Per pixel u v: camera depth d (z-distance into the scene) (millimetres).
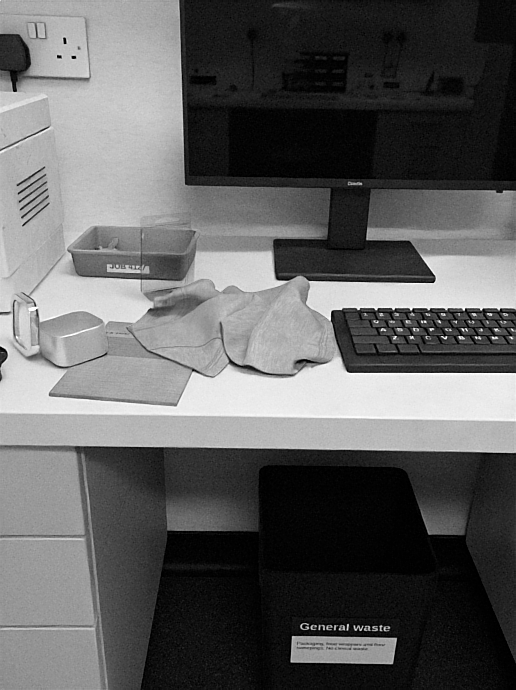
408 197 1147
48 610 763
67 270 986
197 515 1436
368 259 1023
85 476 710
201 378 692
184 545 1467
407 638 1027
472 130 956
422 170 979
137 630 1065
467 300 907
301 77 926
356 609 999
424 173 981
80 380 674
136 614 1051
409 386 685
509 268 1033
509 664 1289
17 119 831
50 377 688
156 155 1116
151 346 743
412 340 744
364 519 1239
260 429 634
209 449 1365
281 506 1227
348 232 1049
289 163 974
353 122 951
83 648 789
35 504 701
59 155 1116
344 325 781
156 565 1269
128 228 1047
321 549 1264
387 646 1034
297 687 1079
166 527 1413
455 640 1334
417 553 1076
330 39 906
